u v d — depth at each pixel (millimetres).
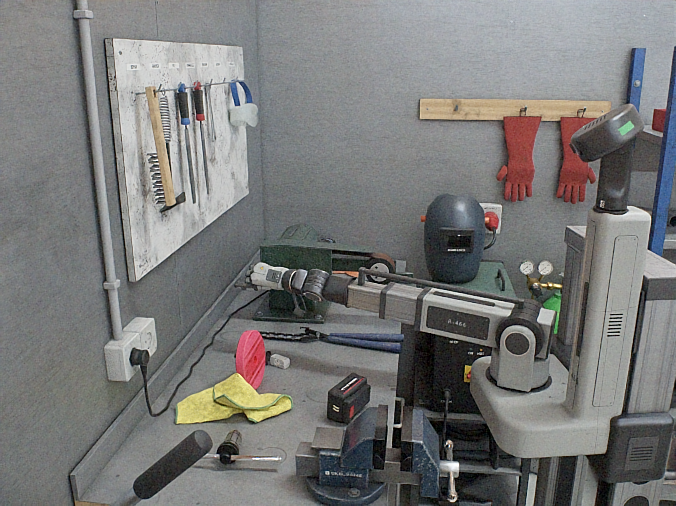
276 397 1537
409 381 2855
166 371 1642
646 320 1286
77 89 1189
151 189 1500
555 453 1353
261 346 1670
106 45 1281
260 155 2620
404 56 2445
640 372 1323
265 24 2479
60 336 1162
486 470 2259
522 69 2400
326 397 1594
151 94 1377
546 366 1478
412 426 1199
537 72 2395
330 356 1815
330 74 2503
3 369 995
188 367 1752
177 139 1652
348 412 1453
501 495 2405
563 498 1825
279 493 1236
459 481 2491
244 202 2402
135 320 1466
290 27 2470
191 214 1777
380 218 2649
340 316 2098
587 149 1134
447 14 2378
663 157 1996
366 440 1165
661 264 1337
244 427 1463
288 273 1727
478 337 1507
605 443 1353
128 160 1373
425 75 2455
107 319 1345
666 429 1334
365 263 2009
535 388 1483
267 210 2706
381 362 1777
